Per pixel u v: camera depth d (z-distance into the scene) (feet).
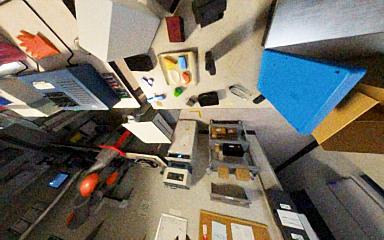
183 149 5.050
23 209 5.147
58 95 1.570
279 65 0.827
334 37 0.792
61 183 5.679
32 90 1.780
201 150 6.399
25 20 1.227
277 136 6.789
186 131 6.022
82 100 1.650
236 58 1.147
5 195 8.227
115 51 0.746
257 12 0.867
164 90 1.659
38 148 9.862
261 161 5.158
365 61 0.884
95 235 4.028
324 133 0.816
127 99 1.977
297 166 7.931
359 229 4.633
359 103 0.608
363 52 0.938
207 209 4.170
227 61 1.185
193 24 0.994
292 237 3.056
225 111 5.912
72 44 1.349
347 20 0.720
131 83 5.556
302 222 3.440
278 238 3.359
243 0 0.832
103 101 1.636
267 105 1.538
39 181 6.036
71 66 1.374
